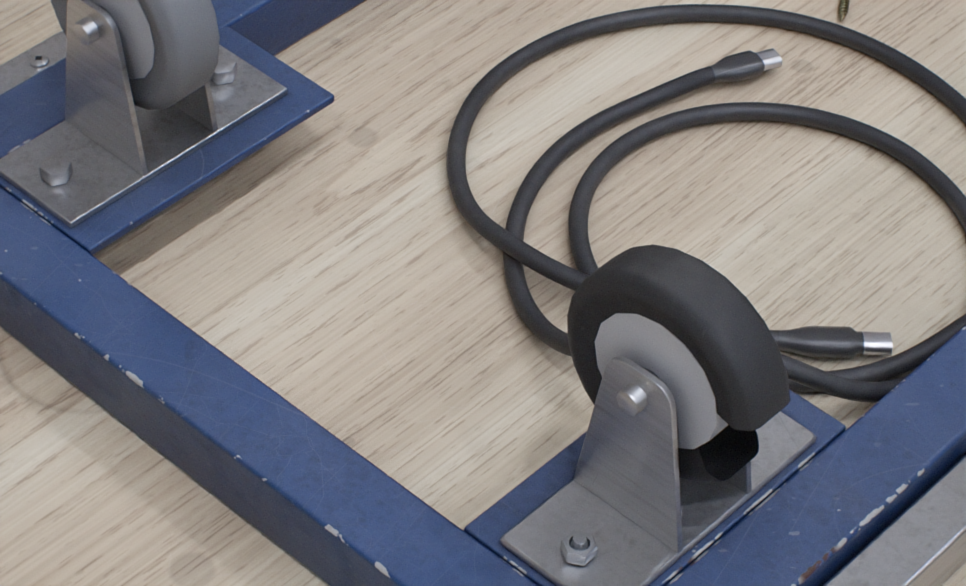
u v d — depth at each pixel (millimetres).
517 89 974
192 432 804
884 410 813
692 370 722
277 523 794
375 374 860
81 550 800
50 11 1003
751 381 712
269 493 787
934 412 813
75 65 876
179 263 898
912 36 1005
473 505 819
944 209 930
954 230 922
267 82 921
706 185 936
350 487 783
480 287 893
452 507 818
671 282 716
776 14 1002
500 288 893
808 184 938
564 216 921
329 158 942
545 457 835
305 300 886
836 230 920
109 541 803
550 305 887
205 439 800
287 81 927
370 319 880
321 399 851
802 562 765
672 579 762
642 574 757
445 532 771
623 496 768
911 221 925
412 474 828
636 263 727
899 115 969
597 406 753
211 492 817
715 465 759
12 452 830
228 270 896
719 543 770
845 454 798
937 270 906
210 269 896
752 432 755
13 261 853
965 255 912
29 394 849
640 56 991
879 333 869
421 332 876
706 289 715
